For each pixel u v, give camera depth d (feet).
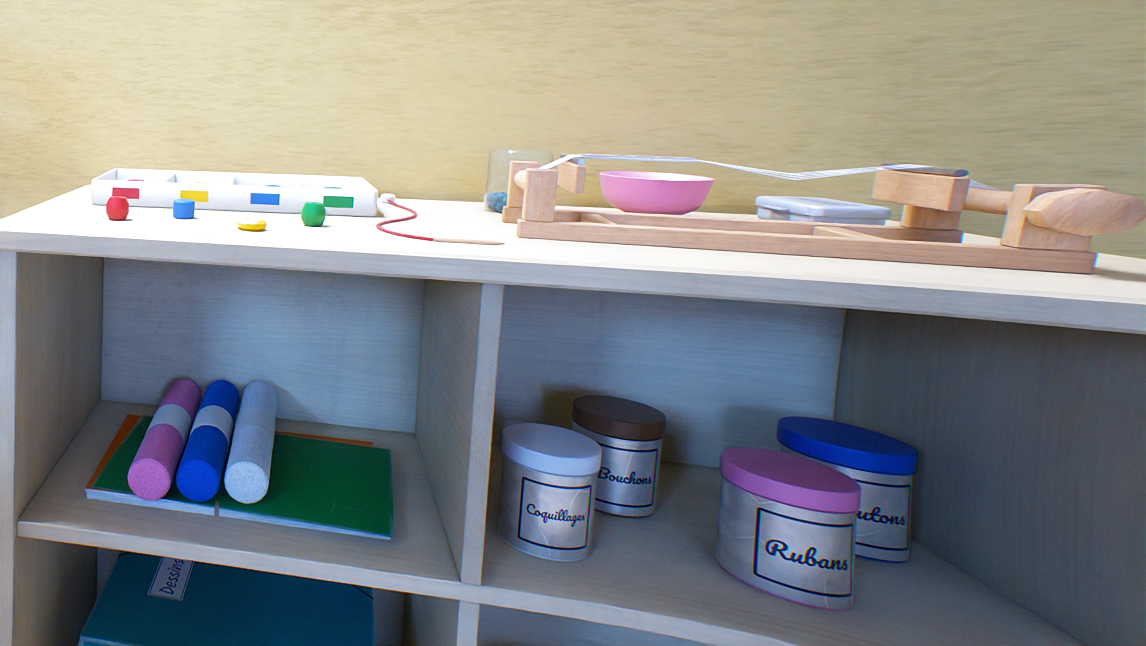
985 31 3.063
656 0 3.222
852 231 2.516
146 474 2.816
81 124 3.754
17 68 3.785
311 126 3.543
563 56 3.311
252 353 3.659
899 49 3.102
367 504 2.845
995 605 2.651
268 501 2.848
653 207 2.917
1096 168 3.072
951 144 3.113
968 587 2.714
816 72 3.152
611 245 2.454
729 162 3.240
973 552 2.766
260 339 3.643
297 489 2.934
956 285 2.054
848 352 3.164
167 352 3.740
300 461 3.154
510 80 3.362
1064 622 2.597
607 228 2.478
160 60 3.643
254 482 2.809
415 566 2.556
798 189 3.208
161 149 3.691
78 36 3.707
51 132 3.789
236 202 2.967
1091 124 3.059
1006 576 2.696
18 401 2.705
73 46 3.717
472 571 2.465
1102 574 2.507
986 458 2.702
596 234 2.488
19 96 3.799
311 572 2.567
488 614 3.587
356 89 3.487
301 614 3.151
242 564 2.611
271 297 3.610
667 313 3.294
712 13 3.191
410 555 2.615
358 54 3.468
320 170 3.558
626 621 2.393
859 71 3.129
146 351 3.761
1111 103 3.047
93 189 3.048
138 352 3.769
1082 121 3.061
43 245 2.500
